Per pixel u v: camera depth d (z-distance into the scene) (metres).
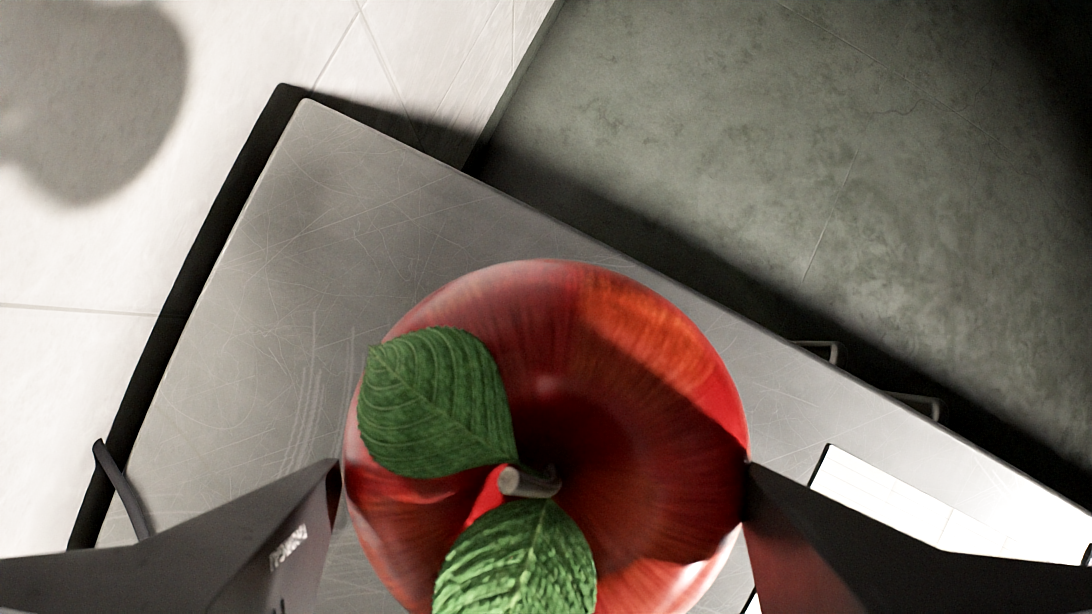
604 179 1.111
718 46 1.126
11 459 0.258
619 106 1.116
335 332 0.336
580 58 1.116
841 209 1.127
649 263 1.110
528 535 0.112
